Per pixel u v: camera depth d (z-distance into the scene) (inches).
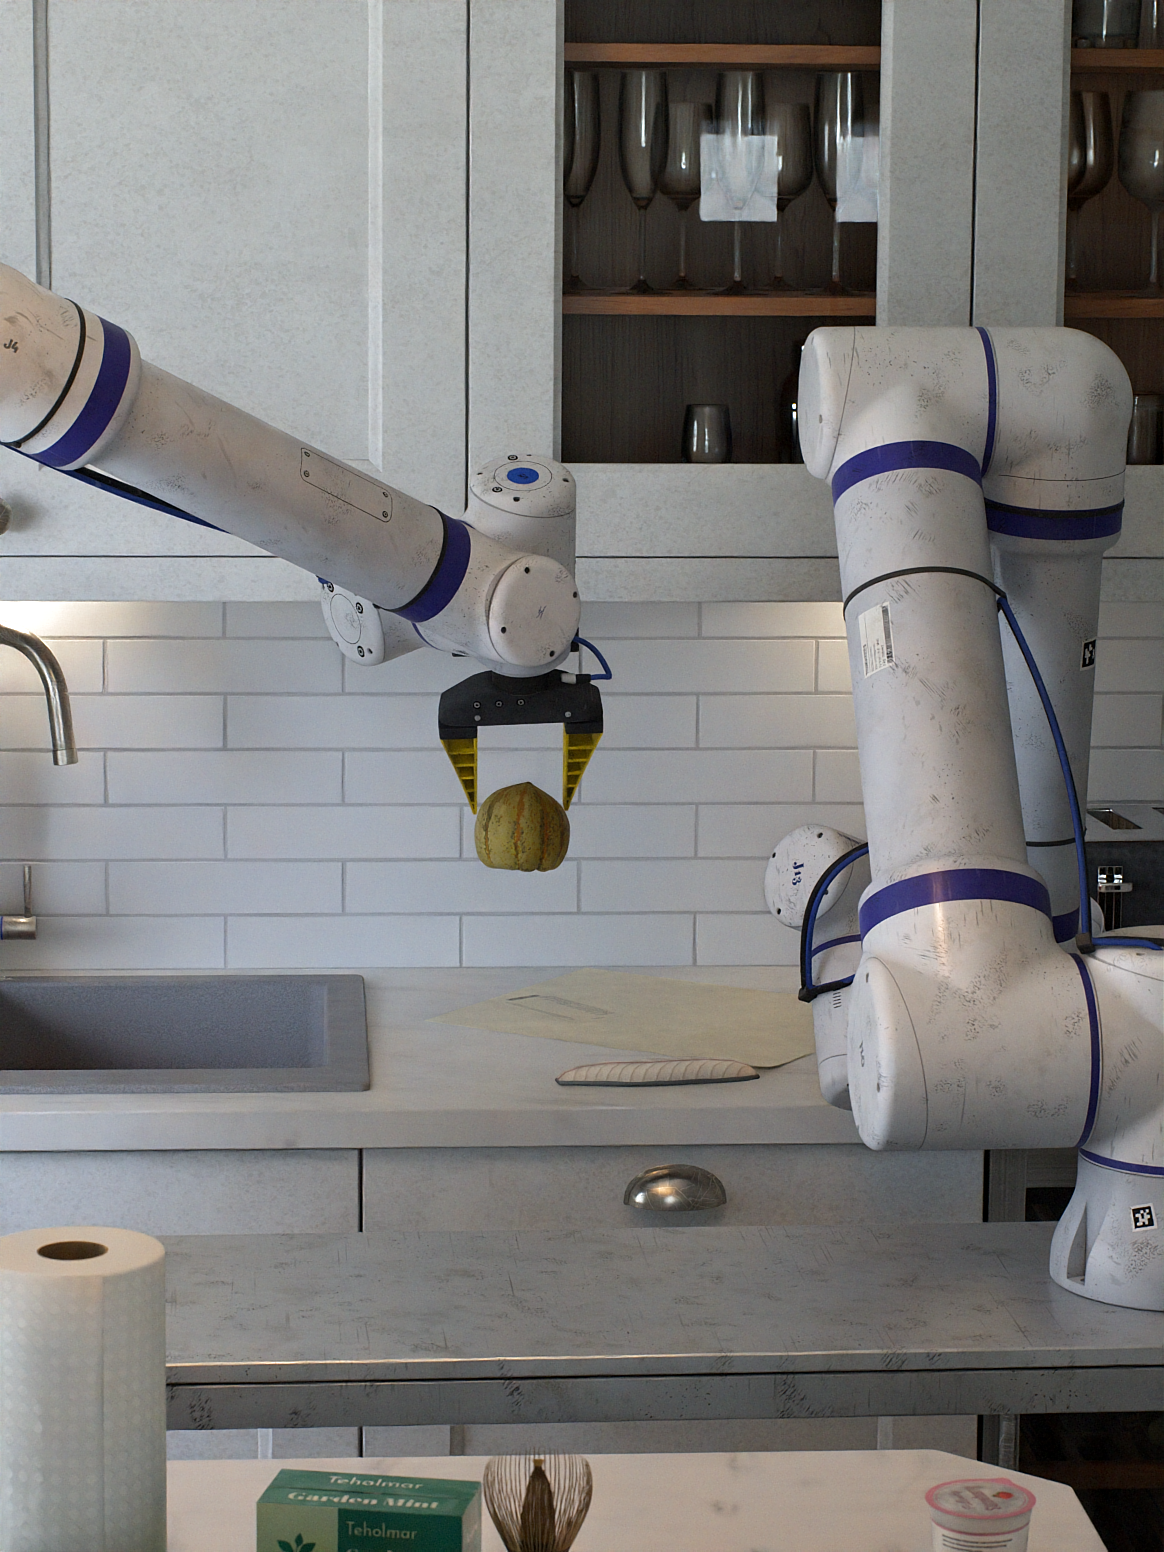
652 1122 147.30
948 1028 123.19
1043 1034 123.49
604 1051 156.25
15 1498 93.17
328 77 152.90
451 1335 121.49
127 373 126.53
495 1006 164.20
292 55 152.67
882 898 126.56
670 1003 164.98
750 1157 148.59
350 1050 154.46
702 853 171.84
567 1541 93.06
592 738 151.07
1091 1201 126.56
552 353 154.80
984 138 154.68
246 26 152.38
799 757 171.50
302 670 169.41
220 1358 118.97
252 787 170.04
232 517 130.92
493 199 153.72
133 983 166.87
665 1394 120.00
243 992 167.20
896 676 129.61
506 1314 123.73
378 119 153.08
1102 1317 123.96
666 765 171.15
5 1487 93.33
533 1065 153.75
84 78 152.26
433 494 155.33
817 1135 147.82
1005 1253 131.10
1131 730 172.34
